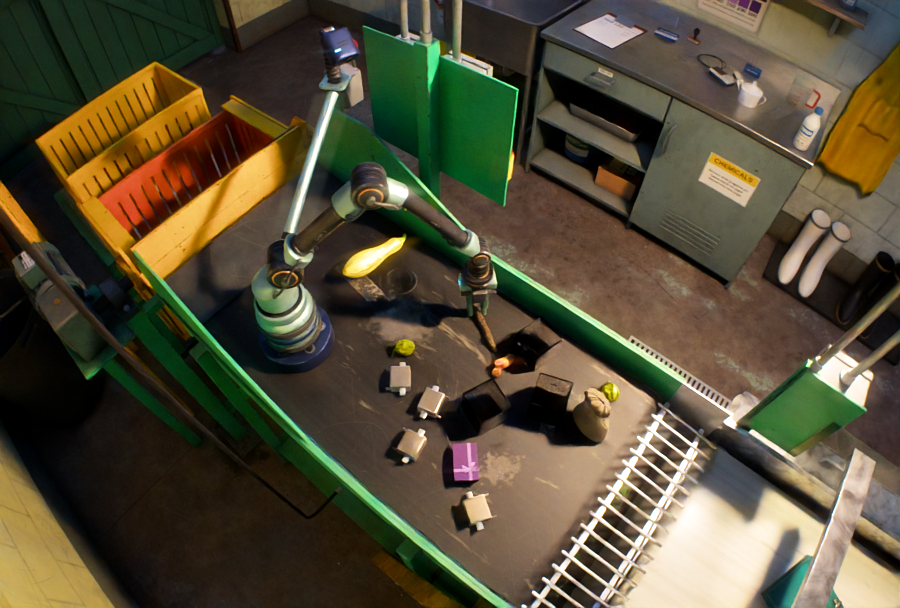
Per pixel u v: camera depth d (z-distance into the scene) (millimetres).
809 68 1996
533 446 1125
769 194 1994
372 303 1329
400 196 907
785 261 2530
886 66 1689
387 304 1328
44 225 2767
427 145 1248
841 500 823
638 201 2528
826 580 742
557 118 2602
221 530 1864
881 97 1789
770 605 934
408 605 1737
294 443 1877
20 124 2877
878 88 1761
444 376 1218
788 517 1052
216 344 1022
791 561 993
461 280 1183
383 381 1210
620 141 2512
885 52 1694
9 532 1246
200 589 1728
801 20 1878
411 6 3362
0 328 1889
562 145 2960
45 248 1207
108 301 1202
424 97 1135
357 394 1191
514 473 1091
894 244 2196
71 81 3039
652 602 968
